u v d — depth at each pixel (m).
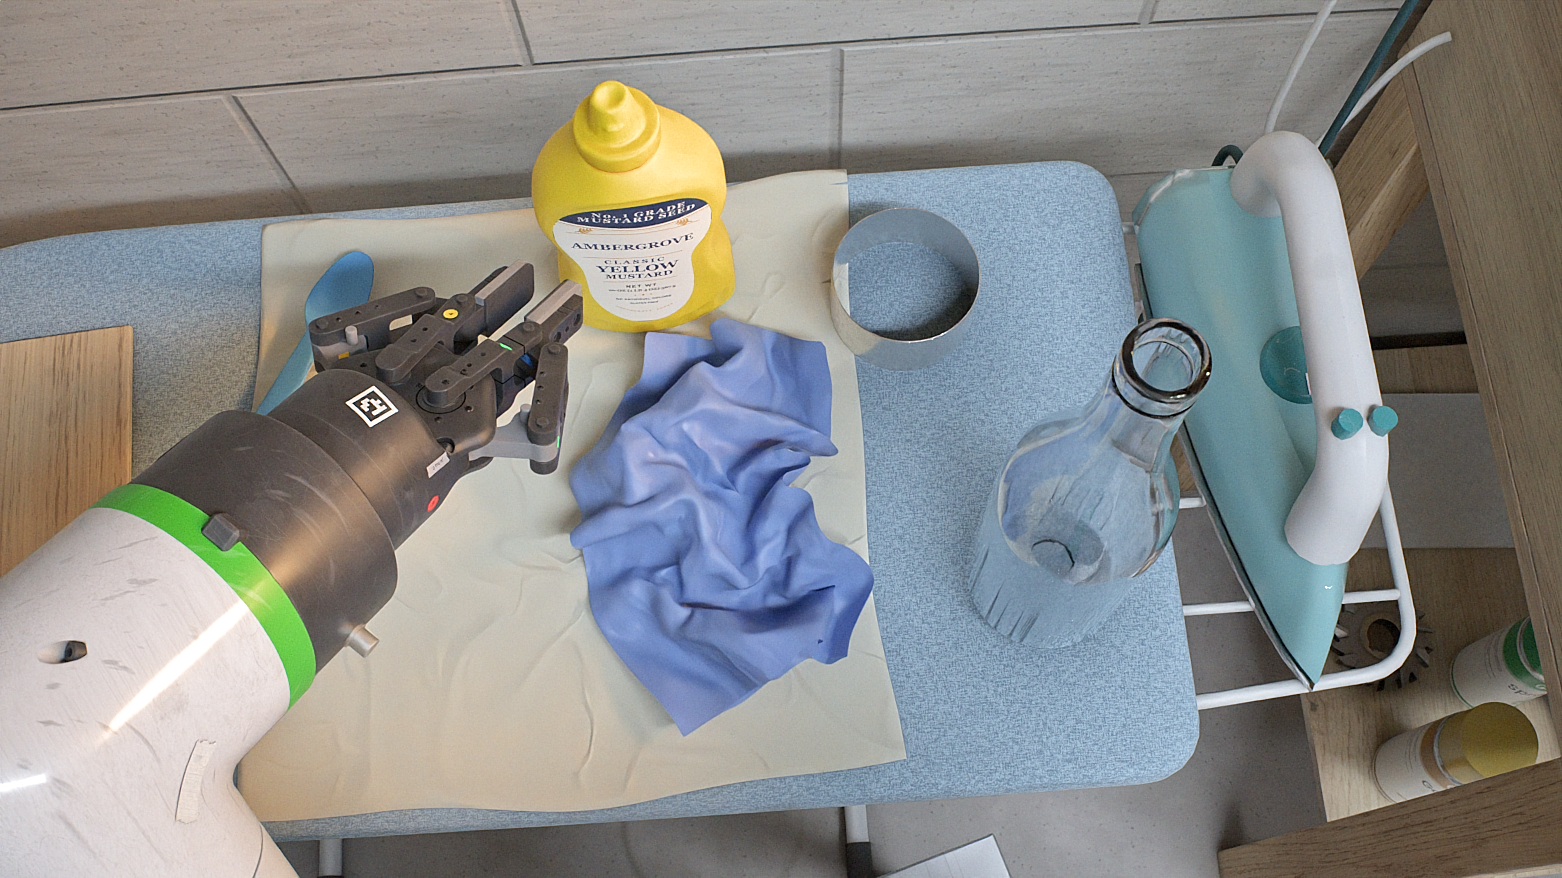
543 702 0.758
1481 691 1.314
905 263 0.836
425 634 0.772
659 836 1.589
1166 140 1.105
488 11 0.904
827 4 0.920
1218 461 0.778
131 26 0.890
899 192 0.851
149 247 0.852
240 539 0.508
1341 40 0.991
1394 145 1.000
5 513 0.794
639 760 0.747
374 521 0.550
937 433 0.802
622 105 0.653
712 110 1.027
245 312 0.837
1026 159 1.119
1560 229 0.794
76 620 0.470
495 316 0.684
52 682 0.455
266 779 0.749
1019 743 0.746
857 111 1.041
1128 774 0.742
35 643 0.461
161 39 0.904
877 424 0.805
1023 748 0.745
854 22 0.940
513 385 0.655
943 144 1.091
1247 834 1.574
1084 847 1.574
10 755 0.440
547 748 0.750
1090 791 1.594
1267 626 0.774
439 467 0.594
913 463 0.797
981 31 0.958
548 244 0.845
